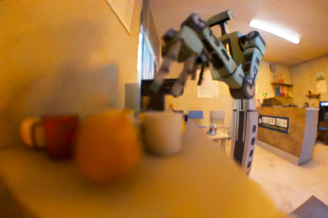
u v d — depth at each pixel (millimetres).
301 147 1065
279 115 1723
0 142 92
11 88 128
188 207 79
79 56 369
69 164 133
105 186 102
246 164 691
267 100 2259
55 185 81
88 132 87
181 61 353
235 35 559
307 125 1044
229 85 435
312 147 1017
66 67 313
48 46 222
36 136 146
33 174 81
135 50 1019
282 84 2828
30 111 191
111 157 85
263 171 1303
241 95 417
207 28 337
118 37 669
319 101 1532
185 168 149
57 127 133
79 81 388
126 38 795
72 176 107
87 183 101
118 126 99
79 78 386
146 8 1102
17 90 147
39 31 172
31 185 62
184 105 3357
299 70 2382
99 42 483
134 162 103
